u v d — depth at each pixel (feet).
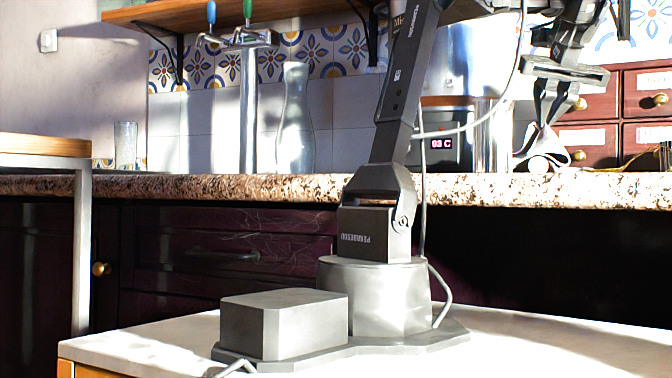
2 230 5.164
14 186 4.842
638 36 4.749
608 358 2.044
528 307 5.087
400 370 1.861
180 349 2.074
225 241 3.970
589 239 4.866
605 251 4.808
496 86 4.324
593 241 4.851
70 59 8.086
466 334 2.223
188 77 7.017
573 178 2.823
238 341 1.910
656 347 2.206
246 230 3.886
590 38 3.275
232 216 3.935
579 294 4.896
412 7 2.535
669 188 2.620
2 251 5.123
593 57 4.904
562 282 4.959
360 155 5.914
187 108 7.019
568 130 3.856
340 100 6.033
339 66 6.043
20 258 5.005
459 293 4.715
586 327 2.513
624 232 4.745
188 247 4.125
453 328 2.309
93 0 7.883
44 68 8.343
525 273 5.102
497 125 3.161
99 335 2.262
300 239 3.713
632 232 4.718
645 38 4.725
